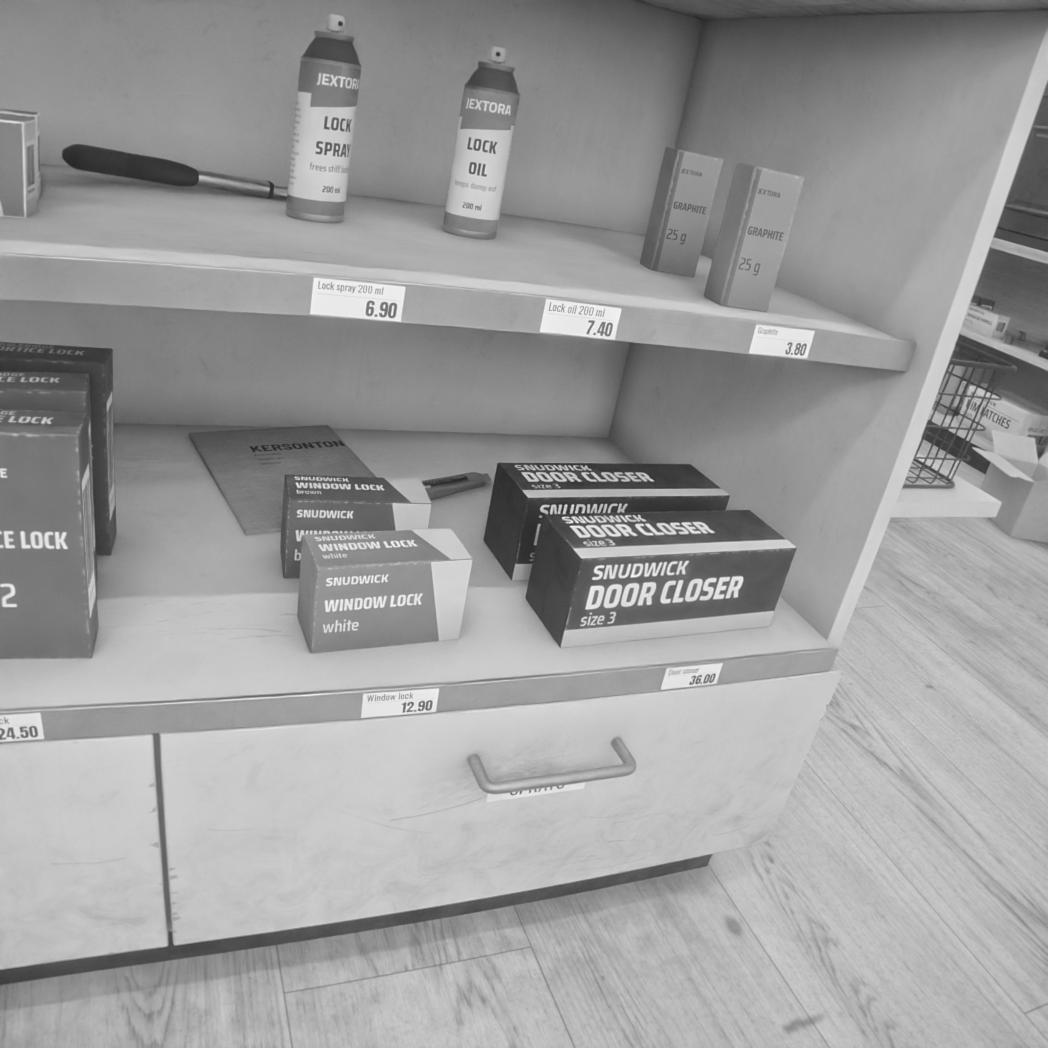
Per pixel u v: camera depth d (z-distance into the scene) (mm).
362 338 991
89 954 620
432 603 650
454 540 668
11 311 836
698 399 978
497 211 754
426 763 647
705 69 951
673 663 697
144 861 596
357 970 755
